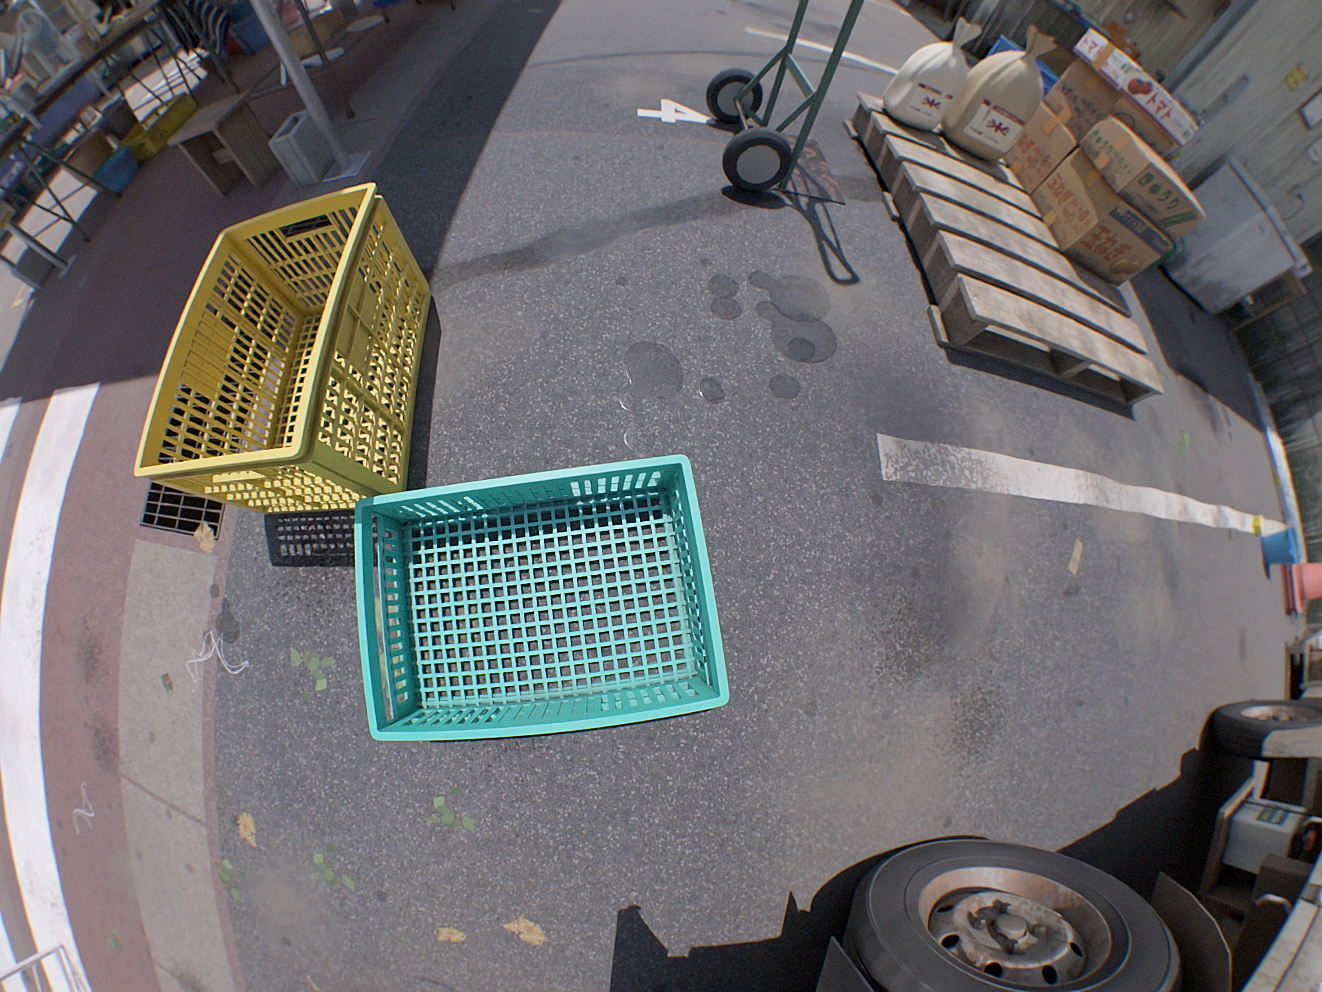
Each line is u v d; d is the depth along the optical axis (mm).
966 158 856
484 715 551
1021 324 674
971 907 353
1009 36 1247
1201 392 871
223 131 726
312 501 623
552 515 688
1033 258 746
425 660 627
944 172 818
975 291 688
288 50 551
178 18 477
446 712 580
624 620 649
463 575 662
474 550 673
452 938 512
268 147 913
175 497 796
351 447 537
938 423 757
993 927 297
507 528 681
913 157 819
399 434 700
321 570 674
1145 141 428
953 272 742
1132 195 486
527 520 685
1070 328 688
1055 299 710
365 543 549
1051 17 1023
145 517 697
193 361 497
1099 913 208
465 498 627
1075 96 511
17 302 964
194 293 477
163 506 758
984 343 797
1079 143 569
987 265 716
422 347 774
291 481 524
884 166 920
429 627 641
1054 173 705
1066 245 745
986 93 645
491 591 657
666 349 783
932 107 766
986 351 791
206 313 511
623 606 654
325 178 944
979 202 789
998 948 259
